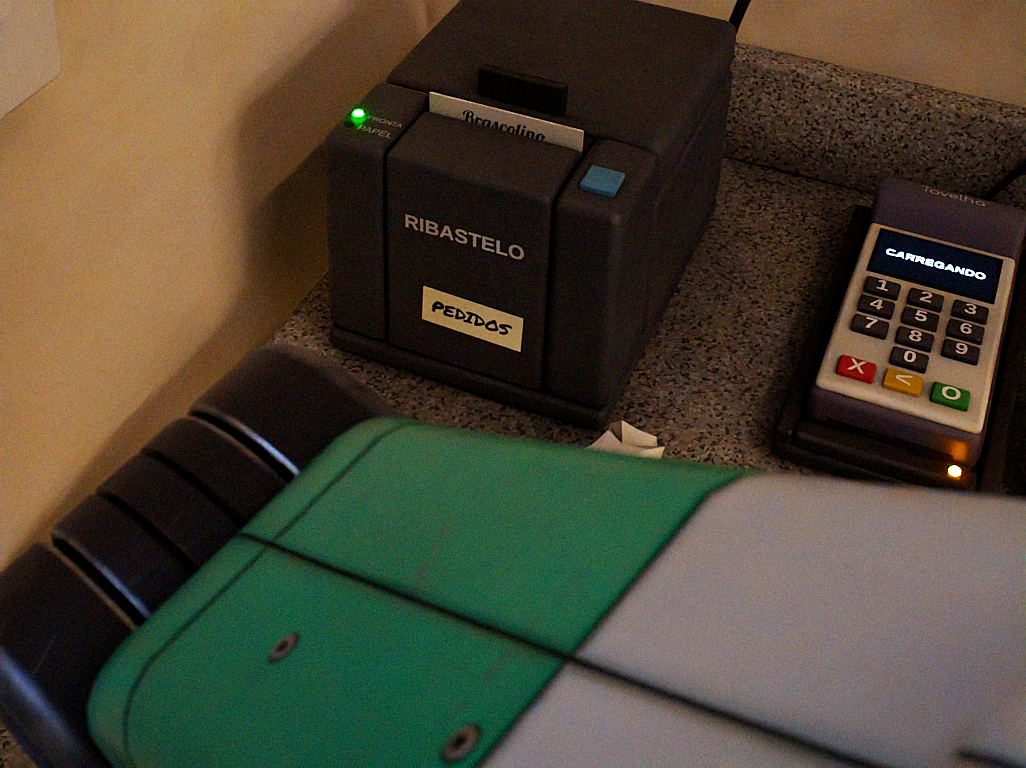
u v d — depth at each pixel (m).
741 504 0.137
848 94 0.839
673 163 0.698
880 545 0.119
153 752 0.174
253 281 0.802
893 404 0.657
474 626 0.147
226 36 0.715
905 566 0.114
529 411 0.702
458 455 0.186
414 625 0.155
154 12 0.652
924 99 0.824
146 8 0.645
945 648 0.104
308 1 0.788
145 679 0.185
